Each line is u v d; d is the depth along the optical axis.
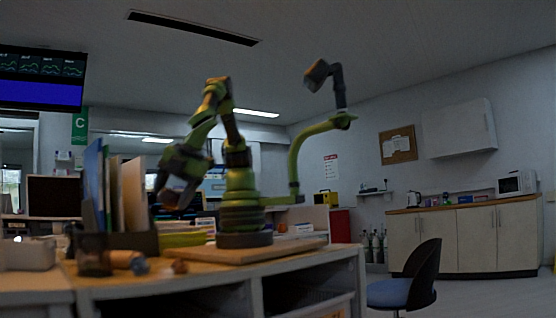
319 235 3.232
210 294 0.937
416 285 1.457
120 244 0.975
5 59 2.268
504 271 3.132
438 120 4.117
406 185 4.788
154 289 0.650
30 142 6.020
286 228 3.753
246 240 0.992
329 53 3.594
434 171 4.462
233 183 1.057
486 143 3.624
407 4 2.621
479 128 3.694
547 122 3.249
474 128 3.744
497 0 2.402
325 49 3.491
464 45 3.380
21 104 2.394
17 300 0.461
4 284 0.491
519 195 3.219
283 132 6.720
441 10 2.684
